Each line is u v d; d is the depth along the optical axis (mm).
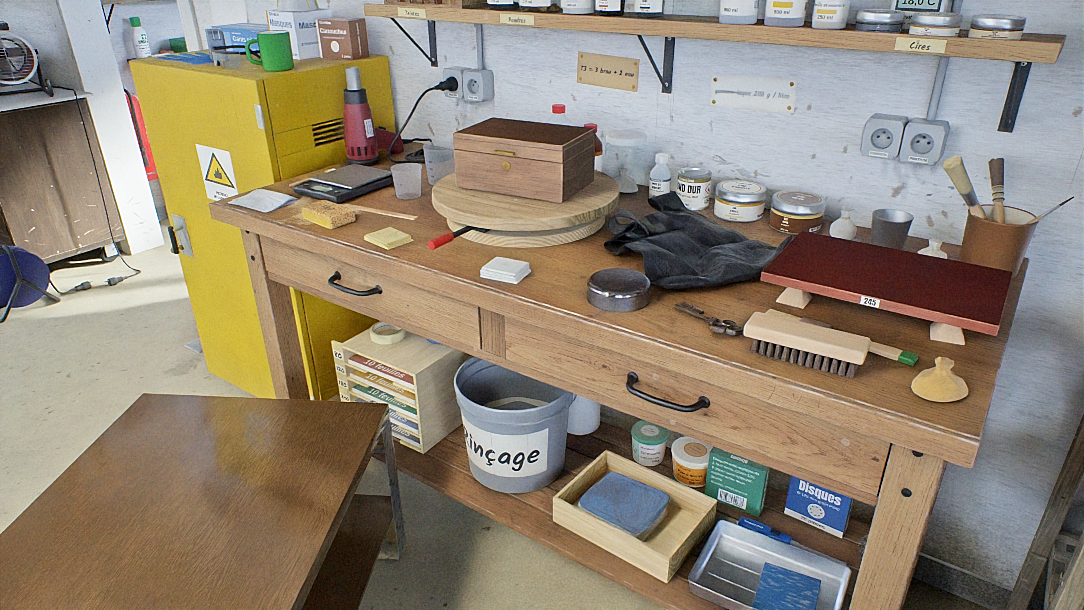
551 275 1322
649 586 1518
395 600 1740
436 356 1877
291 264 1693
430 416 1897
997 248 1255
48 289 3305
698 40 1595
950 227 1445
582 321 1170
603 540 1602
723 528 1635
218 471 1488
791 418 1076
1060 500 1459
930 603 1715
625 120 1773
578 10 1591
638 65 1697
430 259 1393
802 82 1503
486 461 1742
